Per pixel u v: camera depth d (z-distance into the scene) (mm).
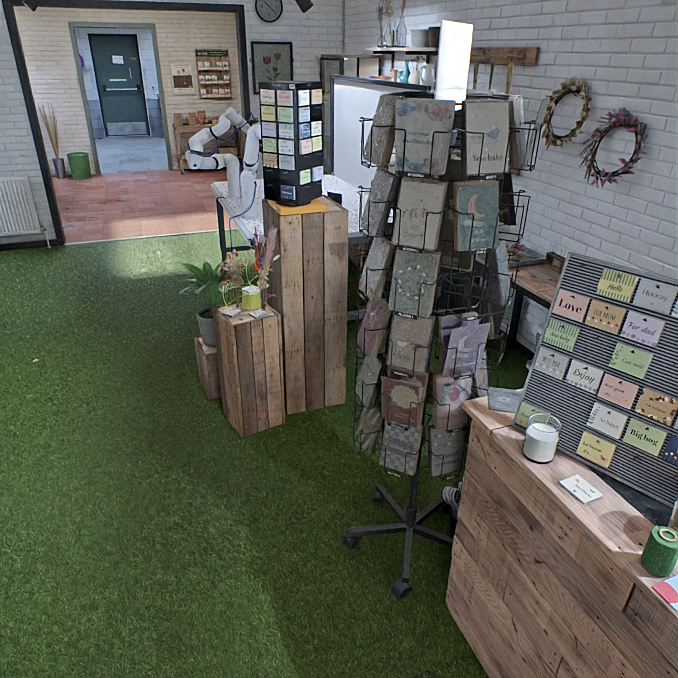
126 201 7397
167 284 4843
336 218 2675
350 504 2517
